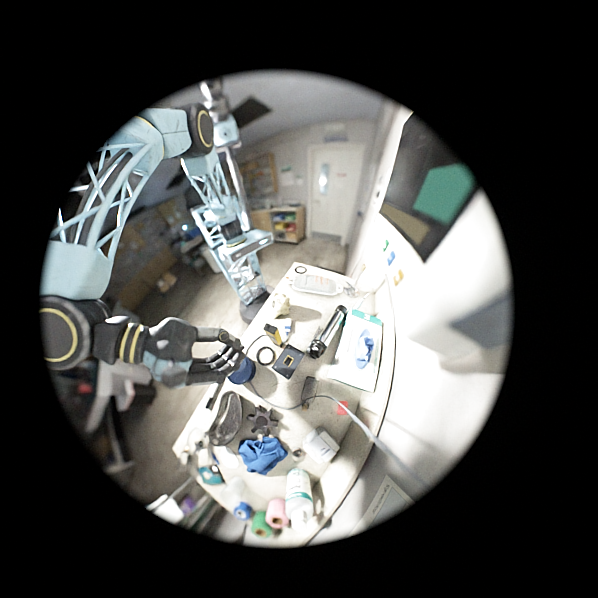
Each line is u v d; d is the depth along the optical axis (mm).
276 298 368
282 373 274
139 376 840
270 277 1917
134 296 2355
